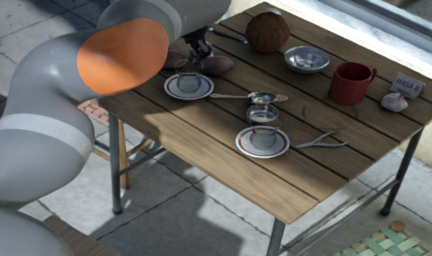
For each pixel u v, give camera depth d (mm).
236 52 1653
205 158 1392
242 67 1611
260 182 1346
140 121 1469
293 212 1291
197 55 1585
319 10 2103
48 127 874
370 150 1416
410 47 1972
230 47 1667
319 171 1370
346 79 1446
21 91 951
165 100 1520
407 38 1976
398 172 1866
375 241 1562
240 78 1580
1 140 857
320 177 1358
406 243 1552
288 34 1596
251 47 1669
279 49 1665
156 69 1013
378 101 1531
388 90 1560
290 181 1350
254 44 1600
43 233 777
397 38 2004
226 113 1492
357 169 1375
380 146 1425
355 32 2035
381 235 1572
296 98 1532
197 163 1381
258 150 1405
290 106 1512
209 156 1396
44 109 896
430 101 1535
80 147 897
